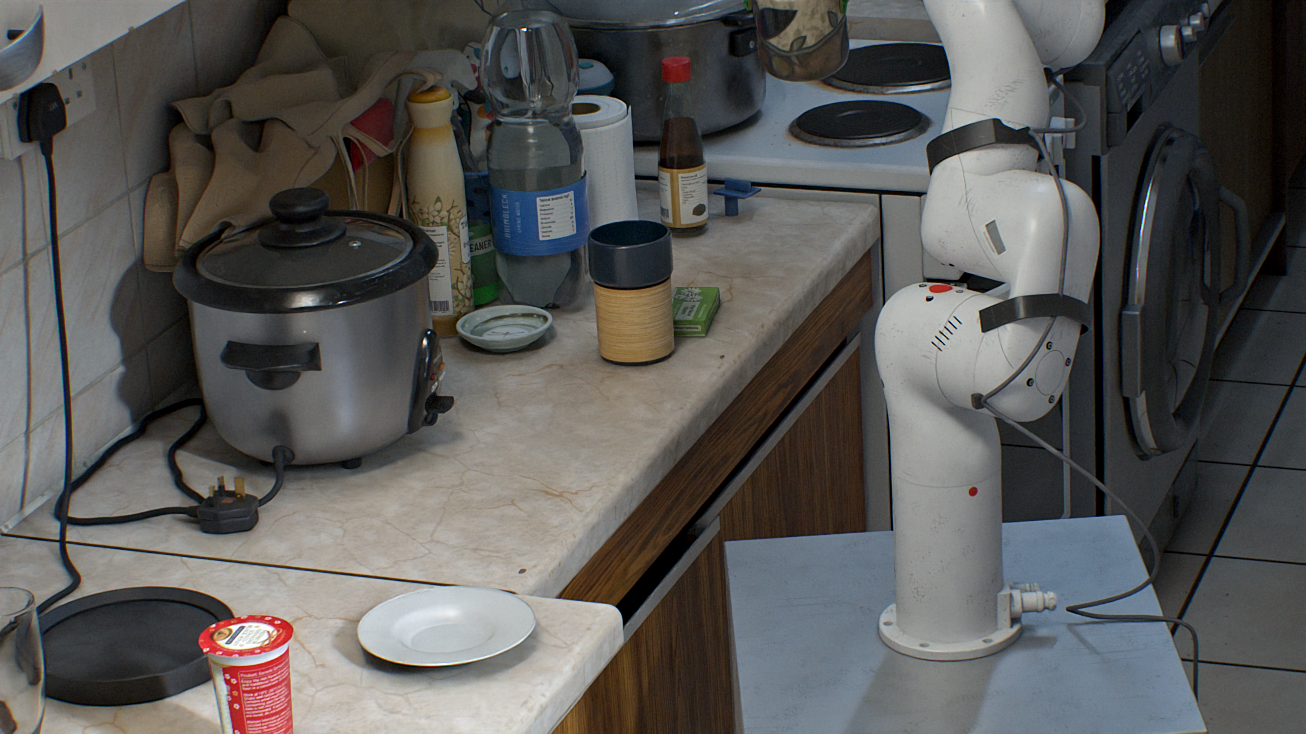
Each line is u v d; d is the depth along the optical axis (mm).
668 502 3054
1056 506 4139
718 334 3246
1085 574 2954
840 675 2794
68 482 2842
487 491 2909
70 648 2613
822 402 3542
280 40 3240
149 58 3075
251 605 2711
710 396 3115
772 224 3553
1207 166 4537
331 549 2809
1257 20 5522
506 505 2878
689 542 3190
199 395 3171
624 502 2916
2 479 2880
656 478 2990
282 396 2893
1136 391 4307
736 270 3420
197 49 3163
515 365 3198
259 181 3067
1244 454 5071
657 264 3142
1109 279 4218
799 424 3471
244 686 2379
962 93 2733
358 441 2927
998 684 2760
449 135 3224
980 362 2682
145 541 2847
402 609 2649
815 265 3423
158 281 3125
